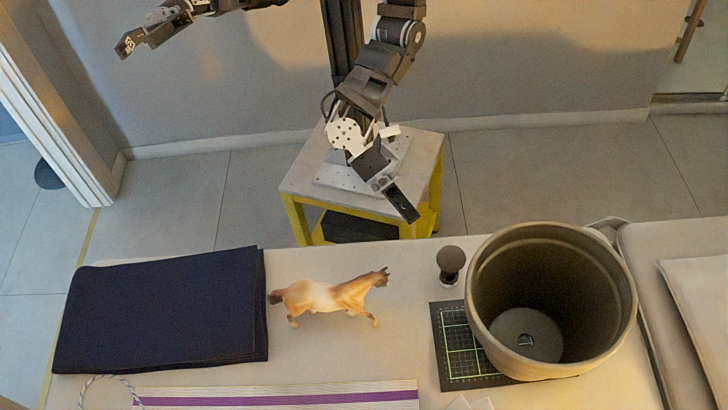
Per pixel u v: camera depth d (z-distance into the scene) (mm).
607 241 995
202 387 867
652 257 953
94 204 1980
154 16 829
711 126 1989
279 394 851
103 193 1937
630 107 1967
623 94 1909
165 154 2117
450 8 1601
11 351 1621
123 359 890
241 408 840
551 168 1914
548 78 1848
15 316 1708
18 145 2301
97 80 1777
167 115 1946
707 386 786
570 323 838
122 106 1892
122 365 883
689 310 822
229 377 879
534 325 875
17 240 1928
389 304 942
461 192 1880
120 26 1595
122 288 987
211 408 843
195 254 1032
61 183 2077
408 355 879
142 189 2030
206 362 895
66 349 900
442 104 1954
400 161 1347
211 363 893
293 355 896
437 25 1656
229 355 883
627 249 982
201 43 1679
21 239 1930
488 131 2058
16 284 1795
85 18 1555
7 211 2035
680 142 1946
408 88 1884
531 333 865
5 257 1880
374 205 1279
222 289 968
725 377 732
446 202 1858
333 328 922
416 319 919
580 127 2035
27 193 2088
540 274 840
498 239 763
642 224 1009
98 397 869
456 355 868
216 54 1722
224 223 1886
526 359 638
